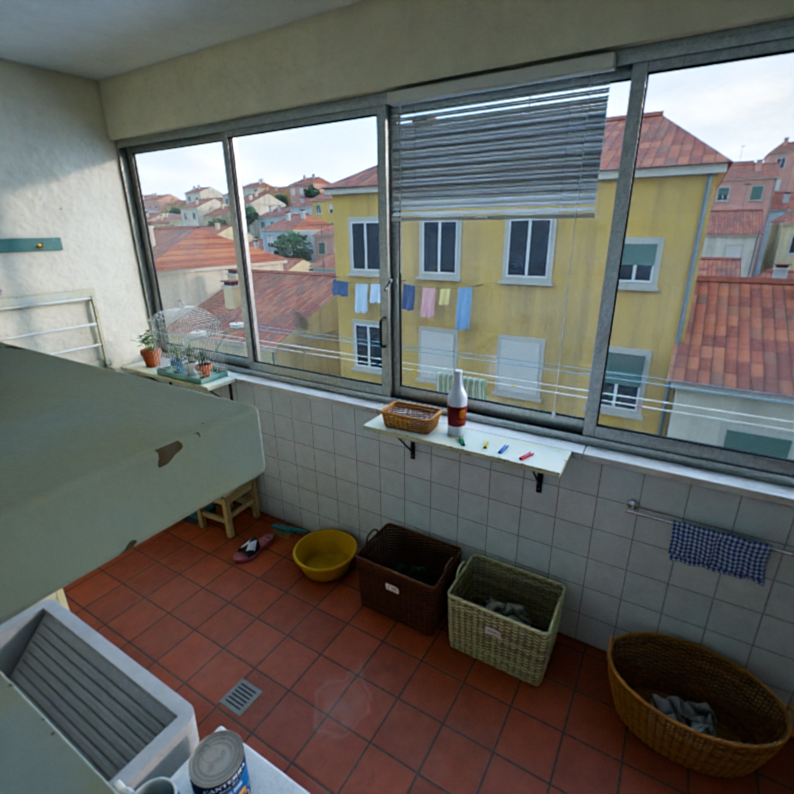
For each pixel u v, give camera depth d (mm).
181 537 2873
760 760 1502
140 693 1007
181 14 1880
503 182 1712
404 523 2477
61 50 2240
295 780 1601
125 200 2949
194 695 1897
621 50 1455
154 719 964
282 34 2005
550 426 1996
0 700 384
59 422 111
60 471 89
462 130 1734
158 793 729
